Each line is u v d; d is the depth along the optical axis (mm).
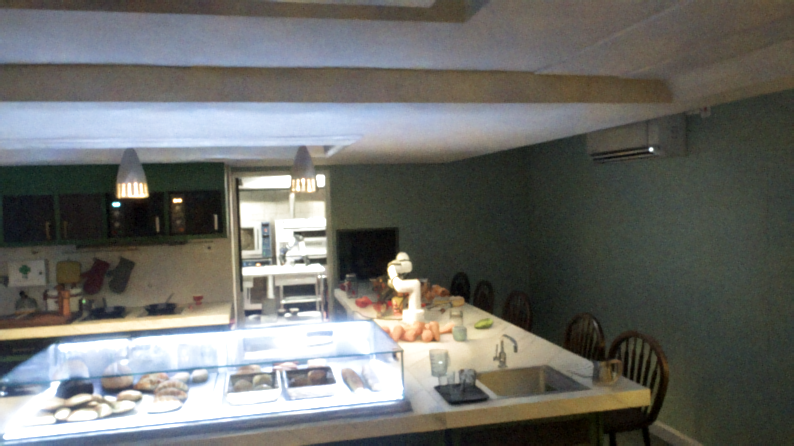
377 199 6304
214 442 2349
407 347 3667
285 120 2745
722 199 3885
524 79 2453
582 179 5539
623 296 4988
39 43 1809
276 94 2248
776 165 3473
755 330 3669
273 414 2467
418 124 3051
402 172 6350
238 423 2425
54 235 4982
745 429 3777
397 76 2342
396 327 3828
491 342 3725
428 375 3074
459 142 4126
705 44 2036
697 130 4079
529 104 2497
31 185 4932
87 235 5035
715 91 2358
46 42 1800
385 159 5626
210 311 5129
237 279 6028
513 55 2160
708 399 4082
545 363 3224
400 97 2347
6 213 4901
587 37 1944
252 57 2066
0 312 5249
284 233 9902
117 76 2130
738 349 3806
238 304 6038
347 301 5415
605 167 5168
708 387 4077
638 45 2019
